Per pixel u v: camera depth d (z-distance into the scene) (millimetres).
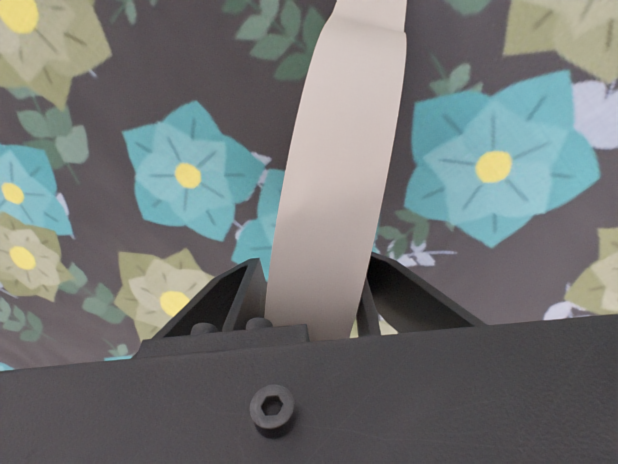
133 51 163
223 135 174
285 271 84
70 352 256
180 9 153
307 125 81
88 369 51
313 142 80
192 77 164
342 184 79
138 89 170
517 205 169
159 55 162
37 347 259
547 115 151
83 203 201
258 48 156
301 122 81
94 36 163
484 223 175
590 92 146
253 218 191
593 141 153
